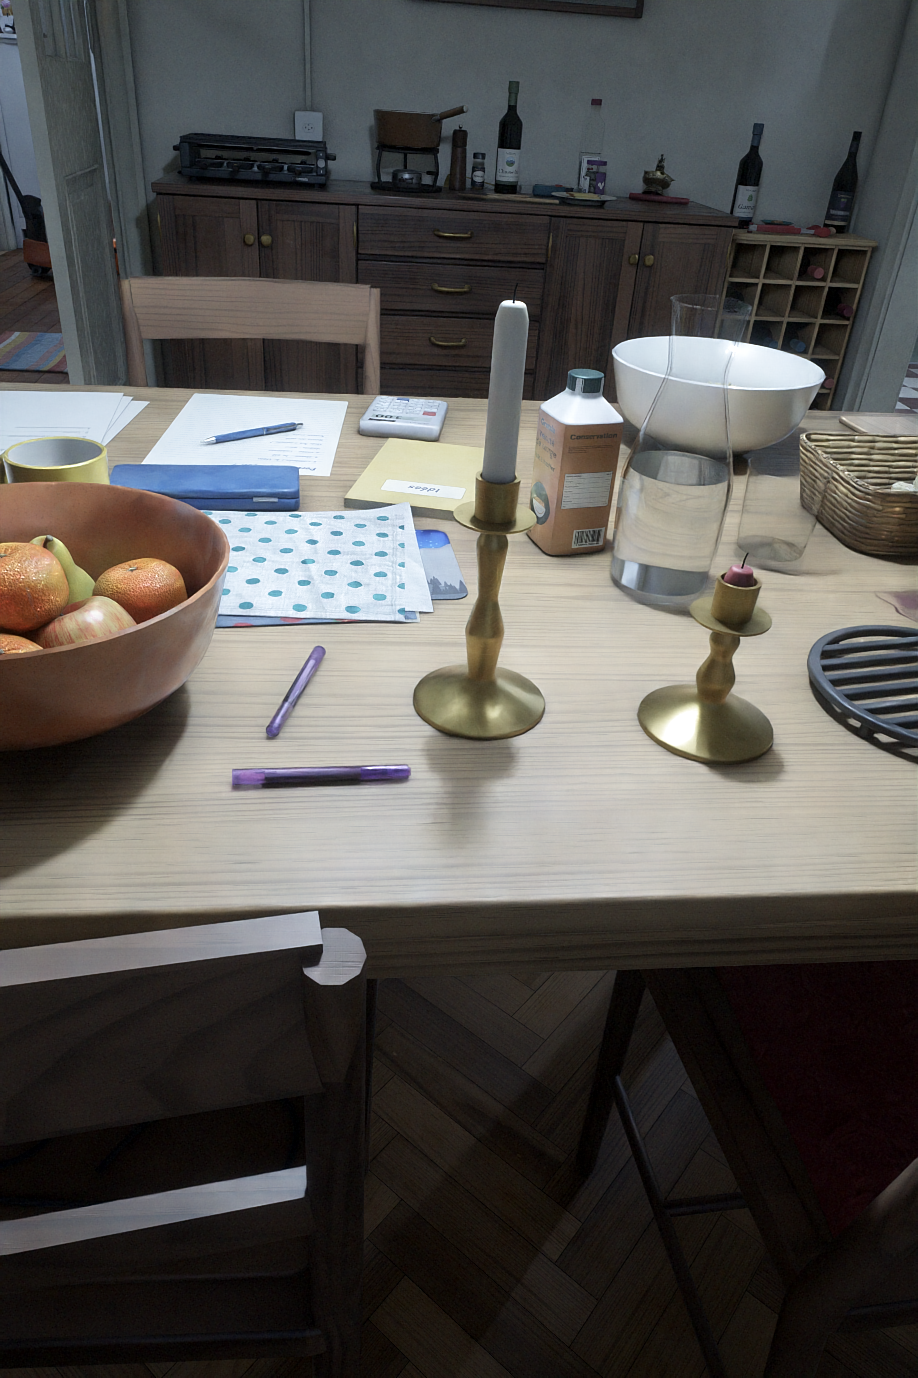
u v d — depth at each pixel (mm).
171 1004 334
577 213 2760
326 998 334
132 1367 965
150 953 327
